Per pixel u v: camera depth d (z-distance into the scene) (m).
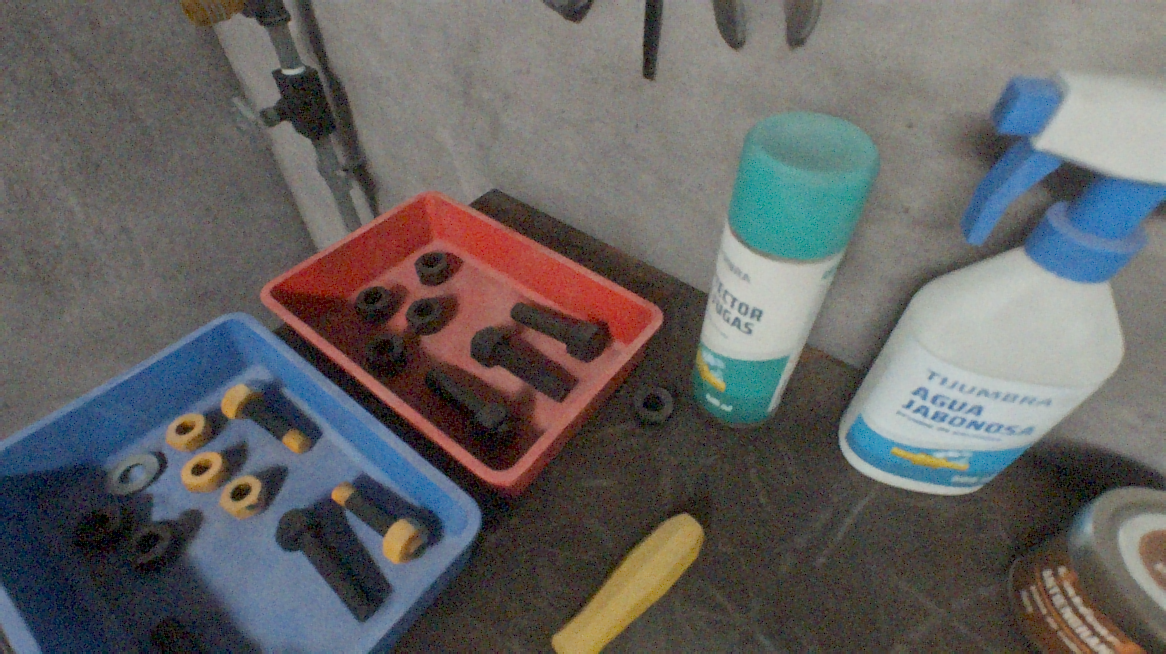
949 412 0.296
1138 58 0.240
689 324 0.455
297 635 0.299
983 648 0.299
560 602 0.313
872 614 0.309
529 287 0.472
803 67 0.323
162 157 0.797
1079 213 0.233
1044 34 0.252
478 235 0.481
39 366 0.798
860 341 0.410
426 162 0.637
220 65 0.802
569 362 0.424
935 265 0.342
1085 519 0.270
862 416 0.342
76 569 0.322
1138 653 0.253
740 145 0.377
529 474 0.342
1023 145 0.224
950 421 0.300
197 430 0.368
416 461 0.316
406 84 0.573
